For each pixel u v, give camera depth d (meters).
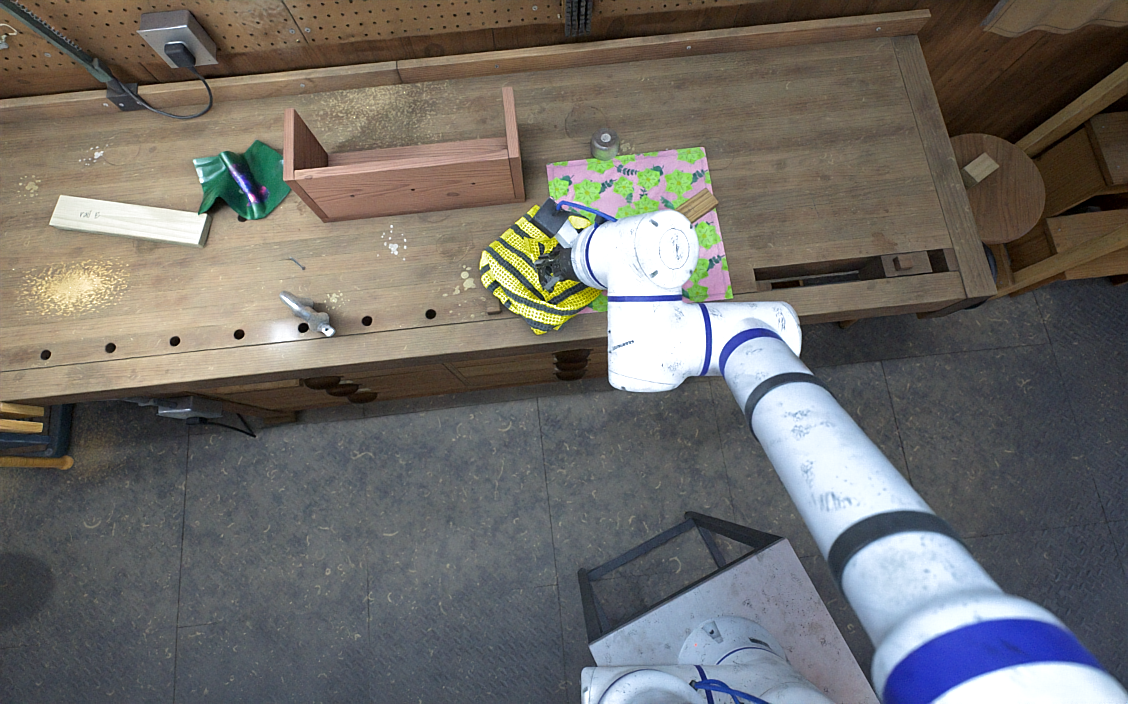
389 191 0.973
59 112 1.103
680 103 1.114
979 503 1.769
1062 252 1.583
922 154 1.082
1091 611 1.692
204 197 1.056
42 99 1.076
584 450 1.818
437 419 1.846
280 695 1.657
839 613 1.696
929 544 0.358
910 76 1.124
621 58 1.125
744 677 0.754
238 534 1.766
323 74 1.084
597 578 1.603
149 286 1.031
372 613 1.708
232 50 1.043
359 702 1.650
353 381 1.411
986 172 1.317
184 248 1.049
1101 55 1.376
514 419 1.844
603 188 1.069
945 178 1.069
